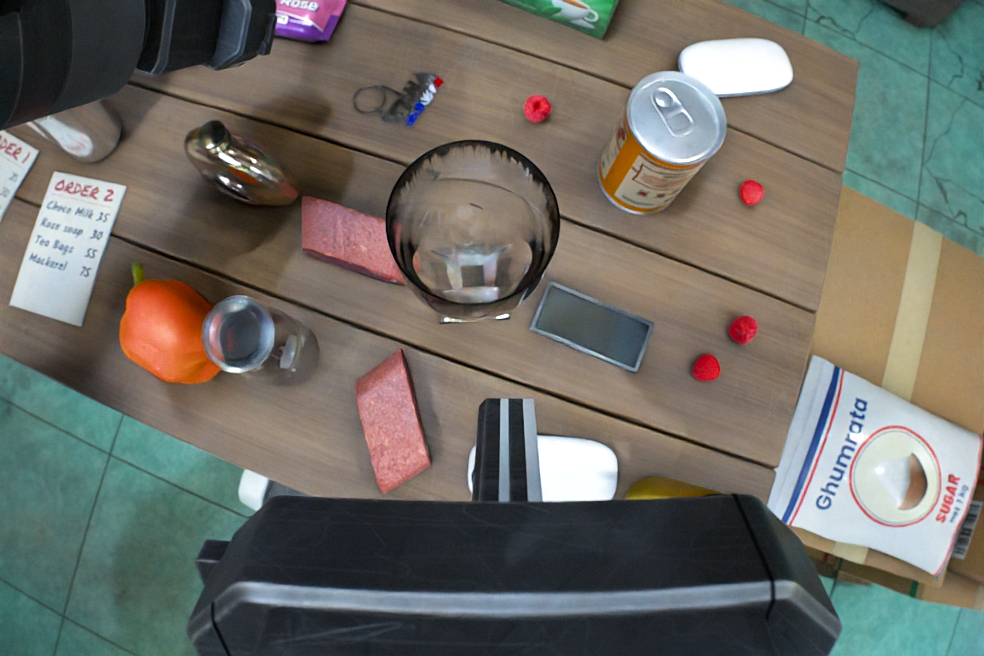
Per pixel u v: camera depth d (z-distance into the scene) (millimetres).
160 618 1155
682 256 512
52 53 201
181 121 514
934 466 595
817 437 607
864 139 1400
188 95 518
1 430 1198
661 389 493
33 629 1129
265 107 519
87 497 1187
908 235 685
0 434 1196
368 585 93
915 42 1464
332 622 89
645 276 508
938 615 1218
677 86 424
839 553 621
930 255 683
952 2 1310
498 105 527
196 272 493
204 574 113
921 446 602
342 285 496
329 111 520
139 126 512
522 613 91
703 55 523
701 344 501
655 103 419
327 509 108
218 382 479
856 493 598
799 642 96
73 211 494
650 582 93
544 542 102
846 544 622
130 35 235
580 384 492
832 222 524
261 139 514
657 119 419
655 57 542
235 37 290
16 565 1151
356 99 523
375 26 536
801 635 95
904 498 585
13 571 1148
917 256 681
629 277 507
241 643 97
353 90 524
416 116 519
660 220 516
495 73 532
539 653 84
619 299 504
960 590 695
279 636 86
